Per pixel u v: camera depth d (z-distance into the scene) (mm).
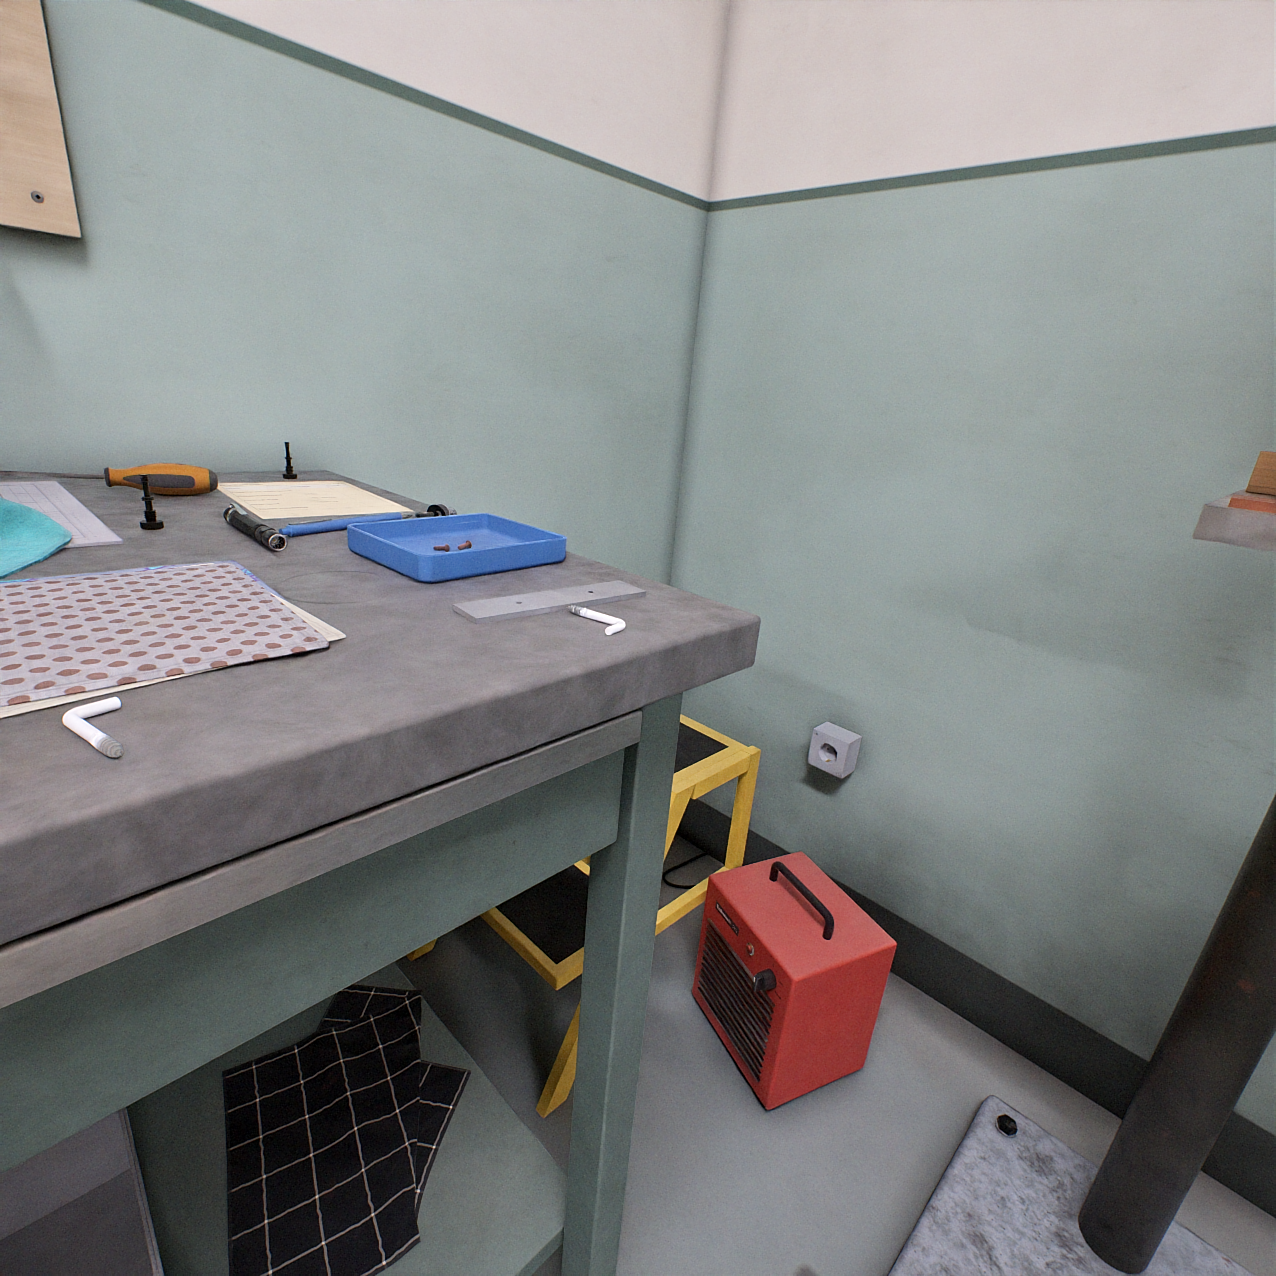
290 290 874
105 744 259
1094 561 998
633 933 578
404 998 1004
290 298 876
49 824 224
